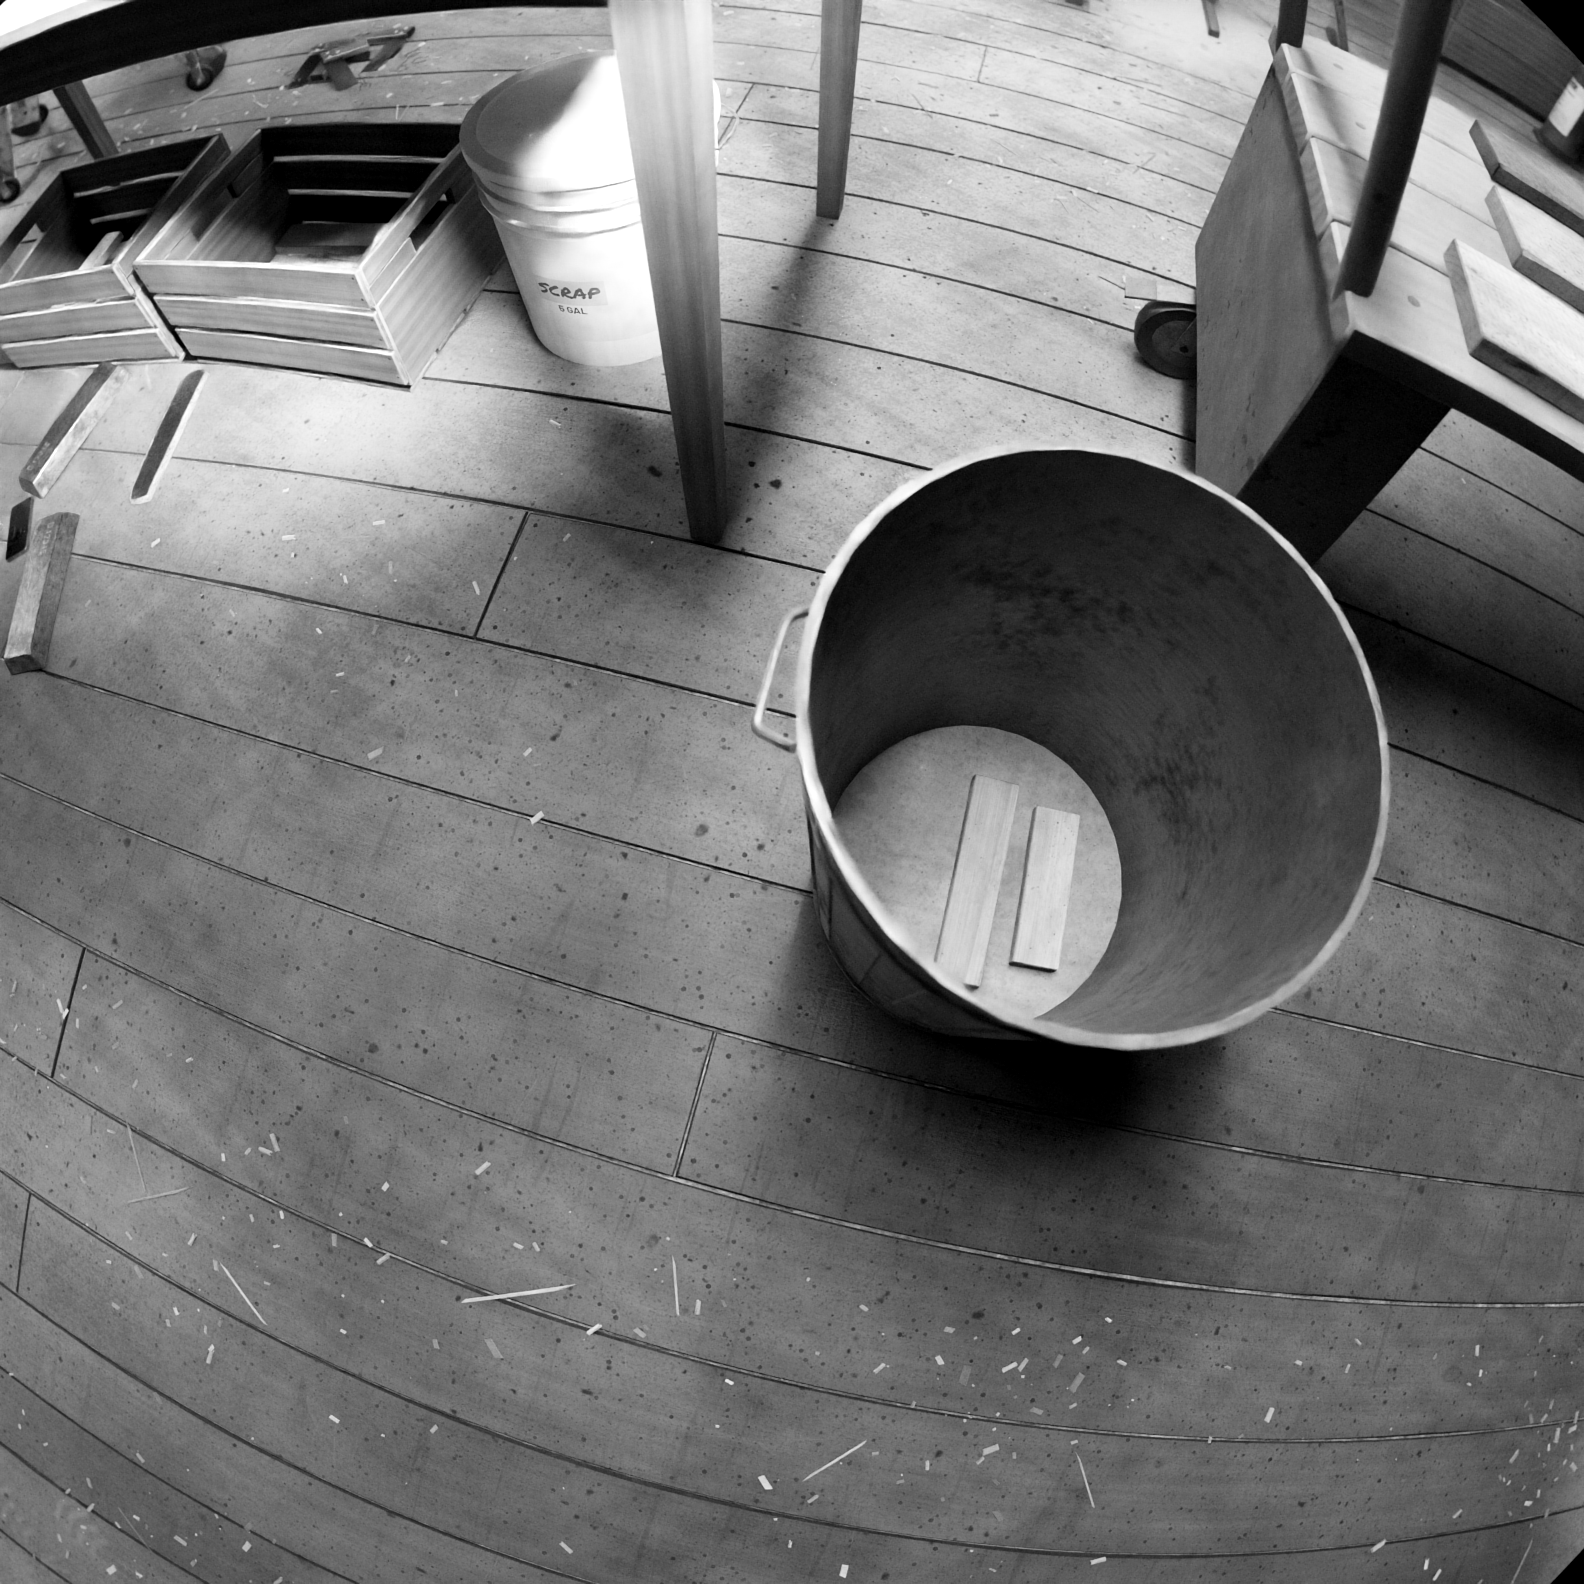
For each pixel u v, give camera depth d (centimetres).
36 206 114.4
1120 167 141.0
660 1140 97.7
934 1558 83.4
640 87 53.9
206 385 127.4
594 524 117.9
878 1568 83.2
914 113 143.6
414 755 109.6
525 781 108.6
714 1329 92.1
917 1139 97.7
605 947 103.4
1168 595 73.8
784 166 138.4
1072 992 98.3
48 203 117.0
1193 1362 89.5
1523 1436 81.6
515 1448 87.5
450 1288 92.9
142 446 124.5
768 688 66.3
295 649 113.6
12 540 119.5
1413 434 64.1
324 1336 90.6
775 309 128.2
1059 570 76.9
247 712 111.3
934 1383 90.0
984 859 100.2
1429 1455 82.7
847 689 79.9
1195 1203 94.9
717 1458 87.7
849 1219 95.4
